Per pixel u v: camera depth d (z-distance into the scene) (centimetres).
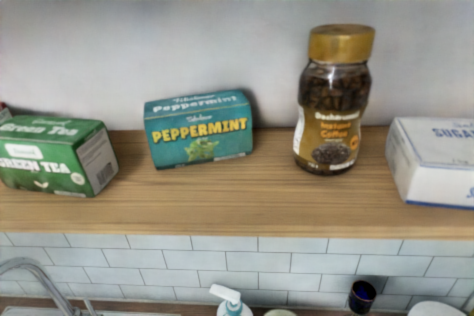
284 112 46.7
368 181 35.1
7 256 74.5
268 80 43.9
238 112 37.2
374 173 36.3
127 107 48.3
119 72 45.0
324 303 75.6
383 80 42.6
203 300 79.3
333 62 29.0
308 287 72.1
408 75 41.9
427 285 67.9
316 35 29.0
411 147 31.1
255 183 36.1
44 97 48.5
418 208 30.9
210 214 32.1
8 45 43.9
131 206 34.0
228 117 37.3
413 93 43.3
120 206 34.1
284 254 65.5
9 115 44.5
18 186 37.6
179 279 74.4
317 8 37.9
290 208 32.1
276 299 76.3
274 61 42.2
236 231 31.2
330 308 76.1
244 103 37.4
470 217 29.4
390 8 37.3
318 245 62.9
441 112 44.6
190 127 36.9
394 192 33.2
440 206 30.6
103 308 80.6
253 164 39.5
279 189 34.9
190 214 32.3
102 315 72.8
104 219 32.5
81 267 74.8
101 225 32.4
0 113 42.6
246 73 43.5
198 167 39.8
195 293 77.6
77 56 44.1
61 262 74.2
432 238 29.6
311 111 32.3
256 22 39.4
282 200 33.3
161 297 80.1
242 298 77.2
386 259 63.8
